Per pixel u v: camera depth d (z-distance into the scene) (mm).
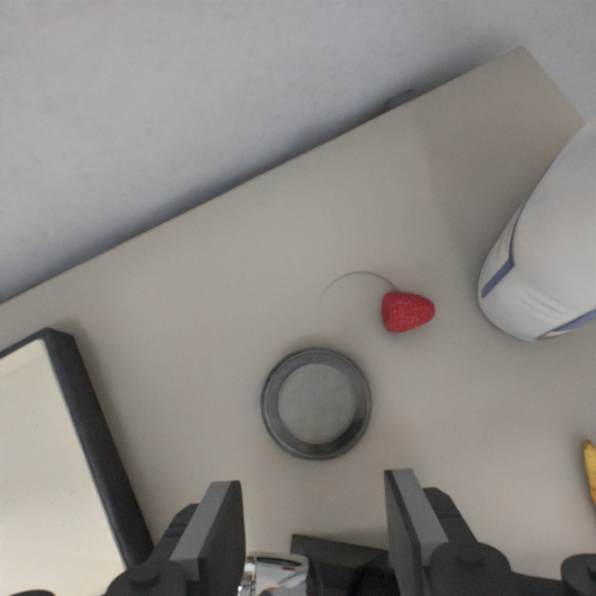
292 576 179
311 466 228
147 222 301
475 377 231
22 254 273
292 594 175
